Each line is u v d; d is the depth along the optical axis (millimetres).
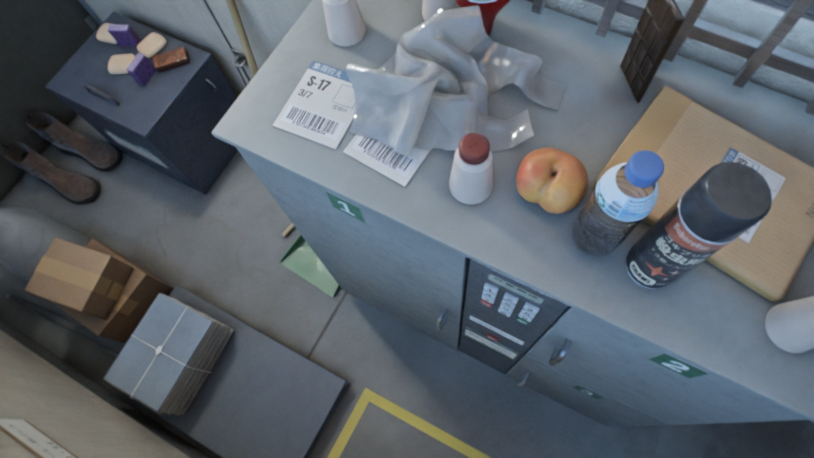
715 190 464
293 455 1490
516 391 1584
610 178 536
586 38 811
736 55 760
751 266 640
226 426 1528
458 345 1506
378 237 870
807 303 574
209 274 1772
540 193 659
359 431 1564
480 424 1554
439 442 1542
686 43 785
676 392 816
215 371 1589
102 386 1643
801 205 666
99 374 1663
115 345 1697
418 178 735
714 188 465
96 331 1512
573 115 760
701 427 1519
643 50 705
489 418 1559
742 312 644
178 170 1724
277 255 1785
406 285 1097
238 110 793
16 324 1739
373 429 1564
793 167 686
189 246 1814
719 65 790
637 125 720
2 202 1918
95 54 1627
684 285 660
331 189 736
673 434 1516
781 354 623
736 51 702
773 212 664
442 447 1536
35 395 1242
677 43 719
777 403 607
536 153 661
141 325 1500
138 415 1559
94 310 1460
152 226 1850
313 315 1702
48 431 1085
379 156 749
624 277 668
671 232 535
